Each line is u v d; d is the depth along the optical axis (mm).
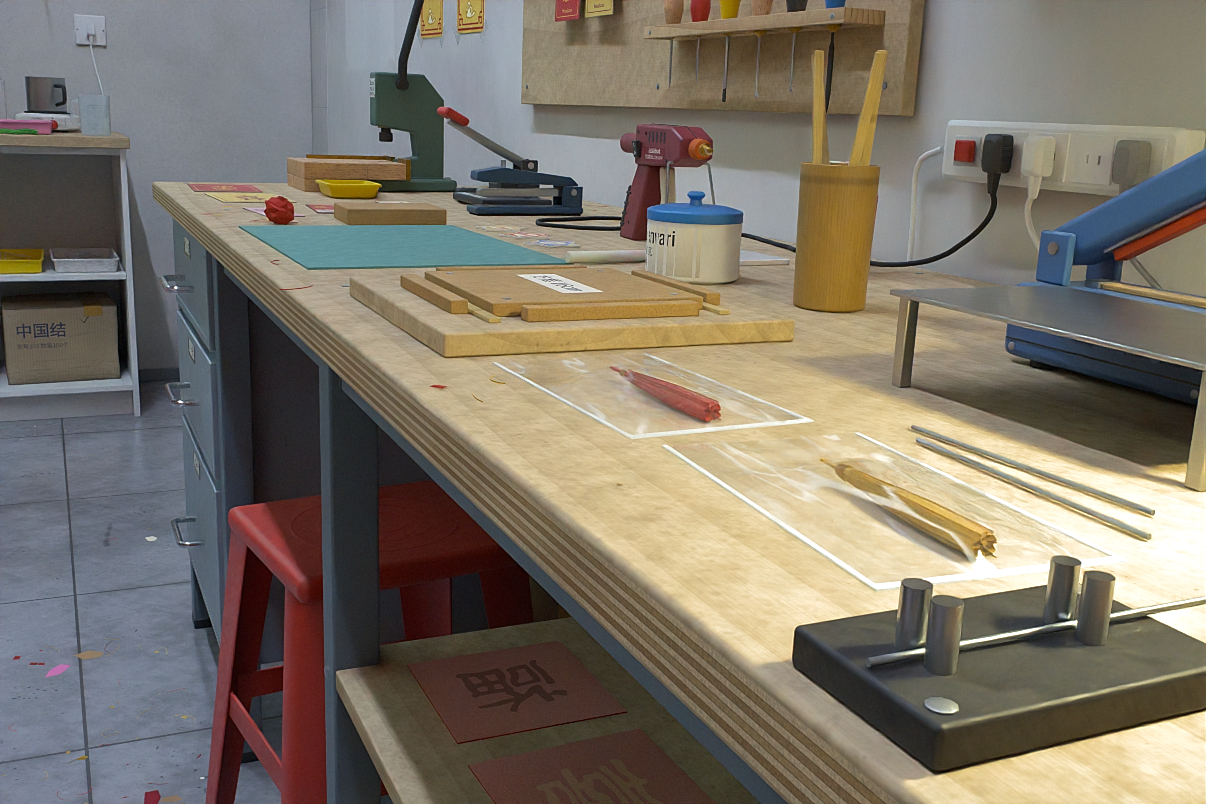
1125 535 439
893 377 672
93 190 3763
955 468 515
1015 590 350
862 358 747
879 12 1239
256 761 1725
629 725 937
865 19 1233
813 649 312
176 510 2751
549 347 722
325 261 1079
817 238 910
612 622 402
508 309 754
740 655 329
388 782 856
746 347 768
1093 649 312
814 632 315
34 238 3725
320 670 1247
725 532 424
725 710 335
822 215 904
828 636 313
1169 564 411
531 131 2223
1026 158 1028
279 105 3944
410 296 819
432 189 2013
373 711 942
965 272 1193
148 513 2724
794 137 1449
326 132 3815
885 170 1296
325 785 1267
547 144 2157
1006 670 298
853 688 297
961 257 1197
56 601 2236
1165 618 365
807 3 1365
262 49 3882
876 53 861
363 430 967
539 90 2111
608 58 1849
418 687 984
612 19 1827
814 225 909
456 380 642
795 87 1398
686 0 1617
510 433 542
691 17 1524
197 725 1817
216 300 1559
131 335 3475
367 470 977
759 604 363
